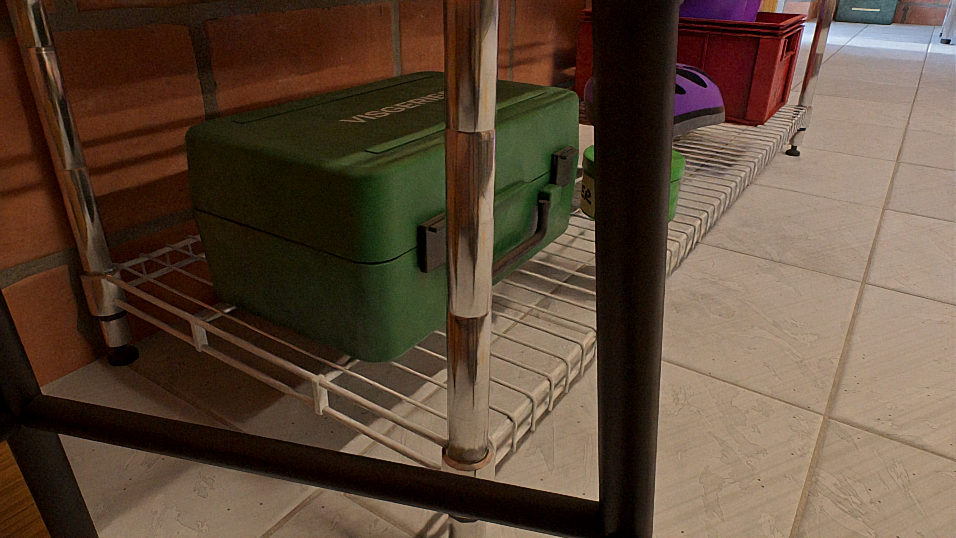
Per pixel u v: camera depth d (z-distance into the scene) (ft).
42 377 1.982
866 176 3.947
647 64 0.438
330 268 1.463
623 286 0.531
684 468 1.714
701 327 2.351
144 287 2.184
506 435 1.819
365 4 2.701
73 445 1.759
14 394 0.854
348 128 1.628
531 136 1.847
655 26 0.426
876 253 2.950
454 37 0.917
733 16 3.587
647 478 0.650
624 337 0.556
